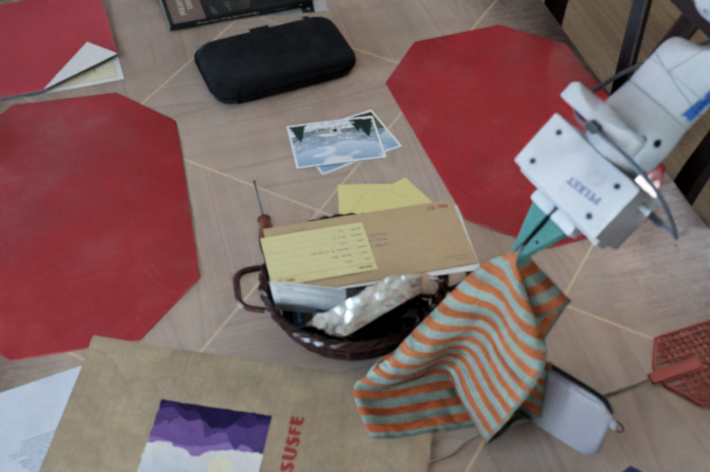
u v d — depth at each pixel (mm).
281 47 1472
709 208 2361
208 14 1559
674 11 2906
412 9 1610
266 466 1044
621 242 897
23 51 1498
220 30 1558
